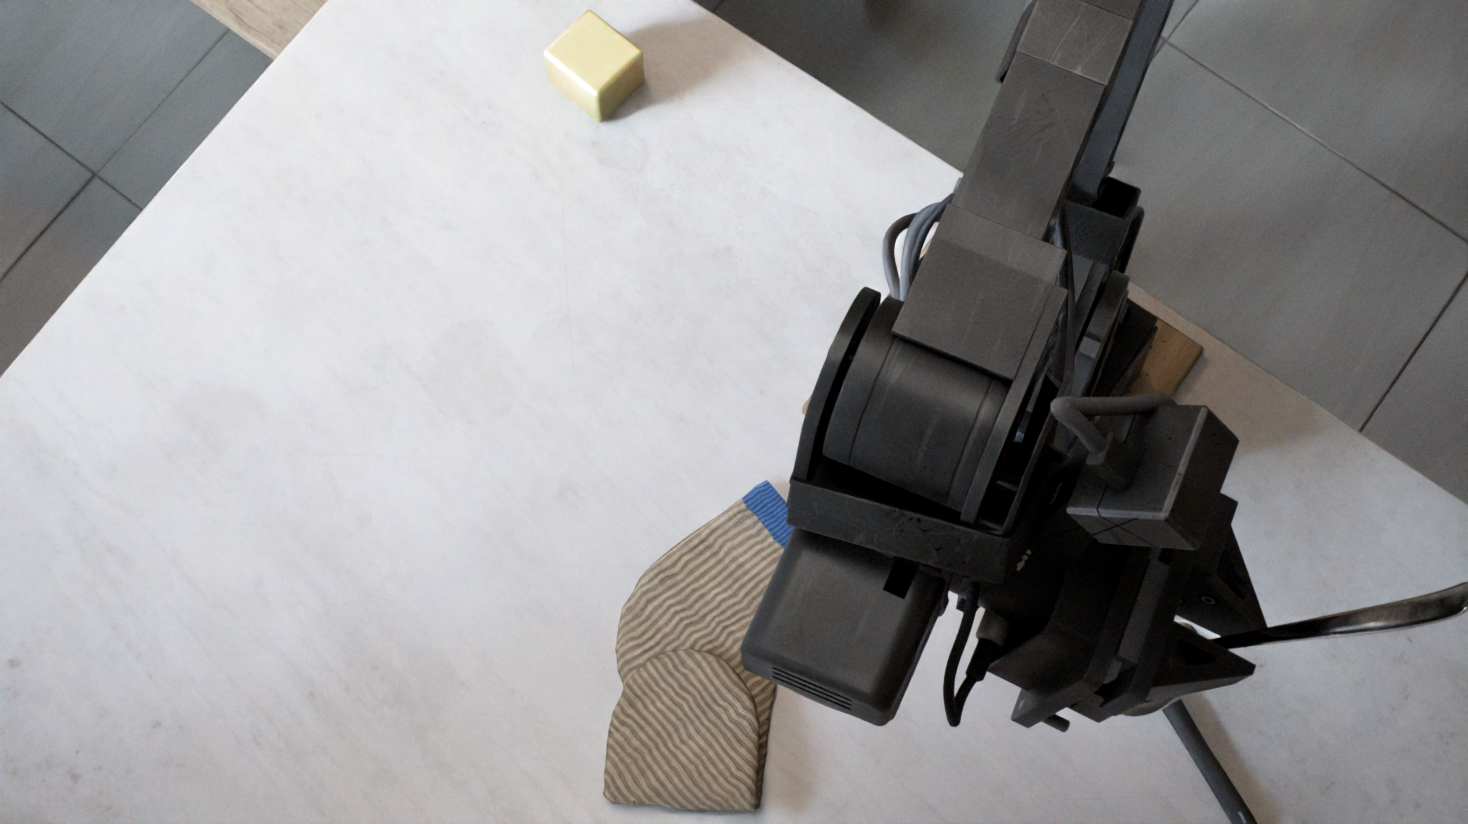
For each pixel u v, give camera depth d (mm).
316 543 1216
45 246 2073
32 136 2109
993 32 2152
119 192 2093
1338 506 1228
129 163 2100
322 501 1224
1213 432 794
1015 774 1180
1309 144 2118
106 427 1236
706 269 1269
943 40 2149
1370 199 2101
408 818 1169
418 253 1271
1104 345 1115
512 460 1232
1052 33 825
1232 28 2157
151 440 1234
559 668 1195
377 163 1289
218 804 1169
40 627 1199
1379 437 2025
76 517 1219
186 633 1199
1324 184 2105
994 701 1192
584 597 1208
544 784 1175
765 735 1182
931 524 817
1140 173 2106
